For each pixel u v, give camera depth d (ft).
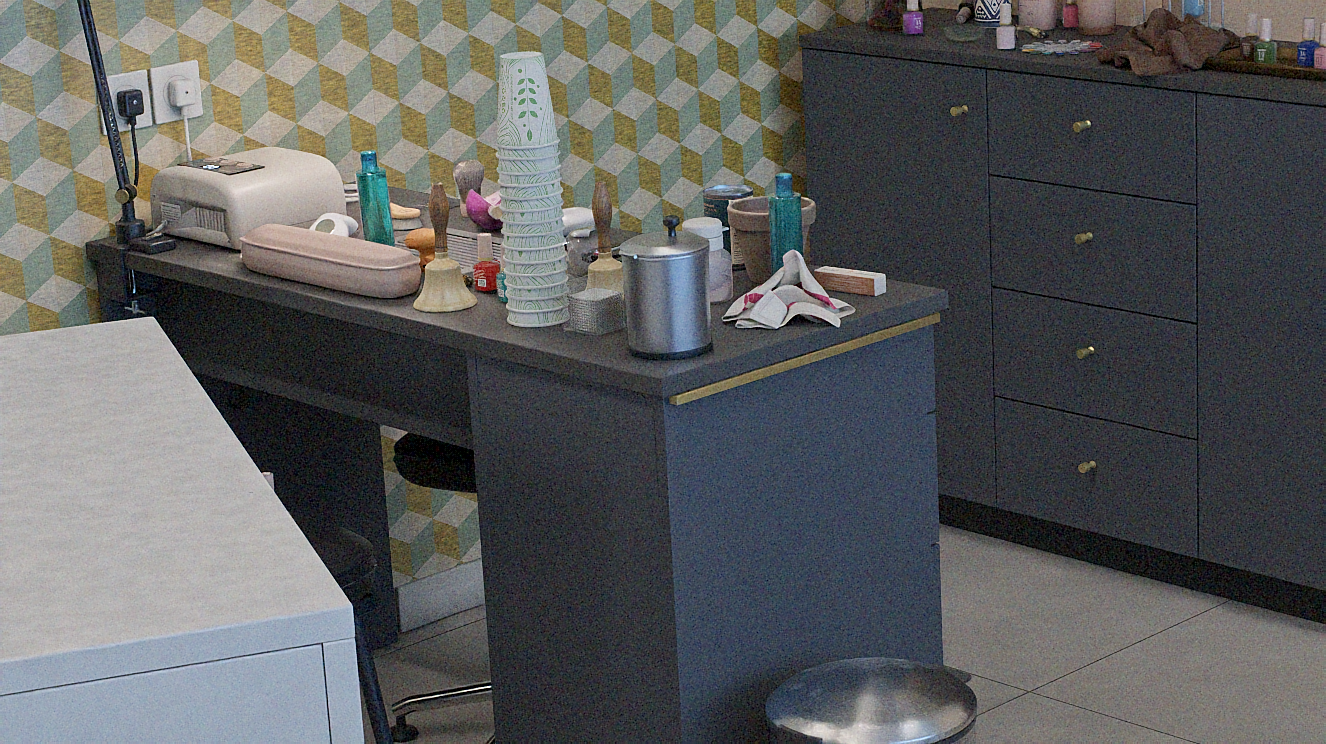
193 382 9.217
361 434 15.150
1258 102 14.383
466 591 15.928
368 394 13.007
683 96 16.488
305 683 7.176
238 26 14.332
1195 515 15.271
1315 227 14.305
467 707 14.609
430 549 15.744
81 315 13.982
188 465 8.357
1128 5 16.260
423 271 12.768
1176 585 15.738
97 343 9.756
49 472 8.365
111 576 7.460
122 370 9.404
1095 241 15.343
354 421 15.104
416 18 15.084
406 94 15.121
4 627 7.137
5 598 7.341
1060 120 15.330
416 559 15.687
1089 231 15.357
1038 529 16.376
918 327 12.012
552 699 12.082
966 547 16.513
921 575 12.361
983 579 15.992
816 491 11.817
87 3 13.511
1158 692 14.310
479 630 15.653
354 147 14.945
